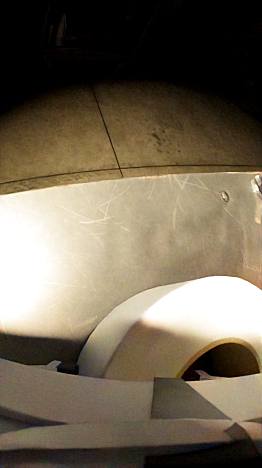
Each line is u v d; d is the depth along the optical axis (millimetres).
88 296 146
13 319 125
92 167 1228
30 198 152
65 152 1202
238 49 1567
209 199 208
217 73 1941
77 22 1591
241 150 1819
